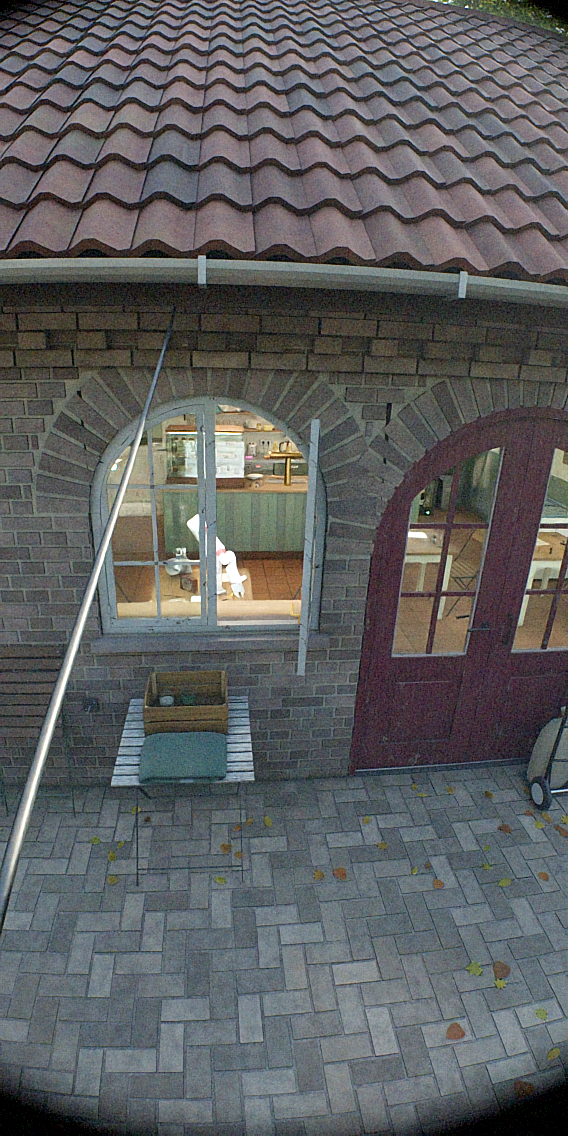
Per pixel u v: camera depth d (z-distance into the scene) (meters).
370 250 1.853
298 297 1.891
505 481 2.675
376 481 2.570
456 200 2.116
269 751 3.130
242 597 3.897
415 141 2.395
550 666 3.145
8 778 3.034
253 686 2.948
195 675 2.752
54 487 2.431
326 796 3.103
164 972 2.103
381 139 2.346
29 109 2.292
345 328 2.226
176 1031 1.871
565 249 2.042
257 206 1.934
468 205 2.060
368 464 2.533
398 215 1.983
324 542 2.721
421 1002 1.996
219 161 2.052
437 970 2.128
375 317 2.221
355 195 2.046
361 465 2.531
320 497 2.601
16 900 2.368
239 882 2.549
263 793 3.115
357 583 2.771
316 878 2.578
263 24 3.263
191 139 2.236
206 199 1.899
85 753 3.007
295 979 2.097
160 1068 1.728
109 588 2.674
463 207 2.071
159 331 2.233
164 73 2.642
